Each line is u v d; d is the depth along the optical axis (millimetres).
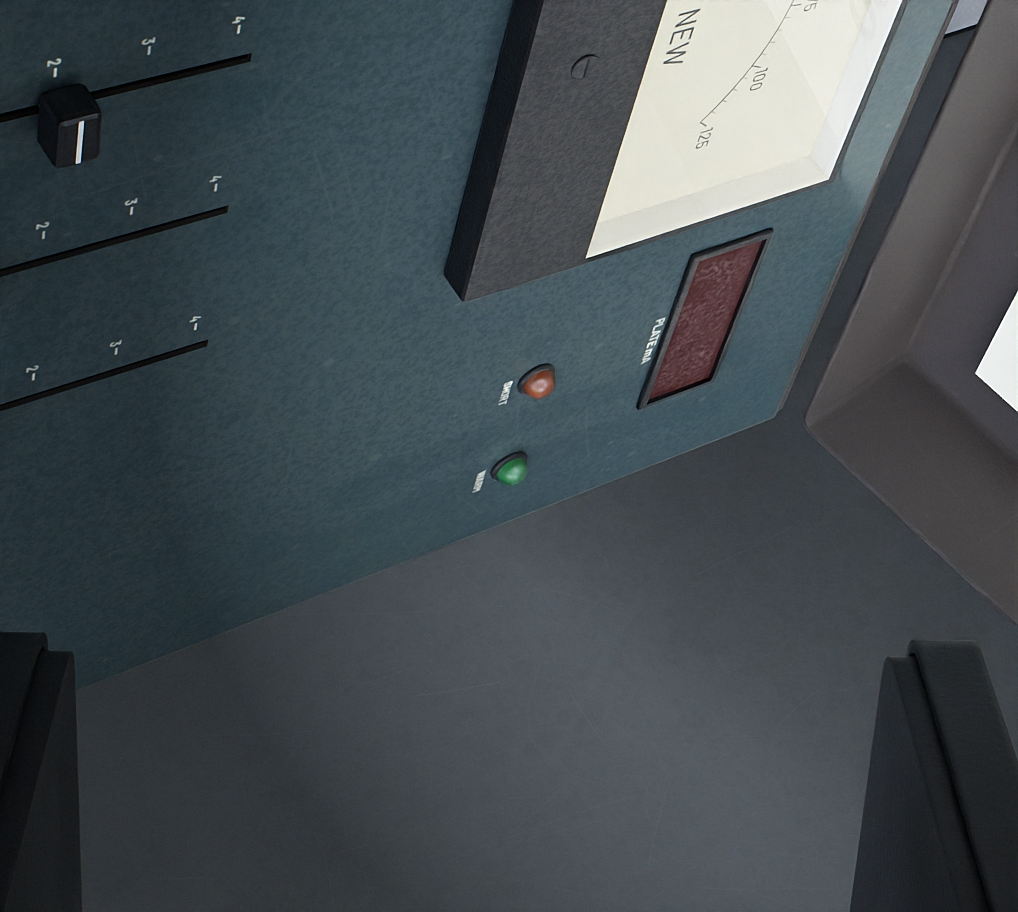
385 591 809
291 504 548
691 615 850
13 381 453
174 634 560
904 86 574
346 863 739
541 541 847
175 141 429
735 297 602
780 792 815
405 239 496
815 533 897
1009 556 666
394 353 526
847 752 837
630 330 583
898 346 691
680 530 874
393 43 445
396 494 574
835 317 976
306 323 497
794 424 929
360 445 547
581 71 471
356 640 793
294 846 737
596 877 768
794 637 861
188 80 419
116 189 429
